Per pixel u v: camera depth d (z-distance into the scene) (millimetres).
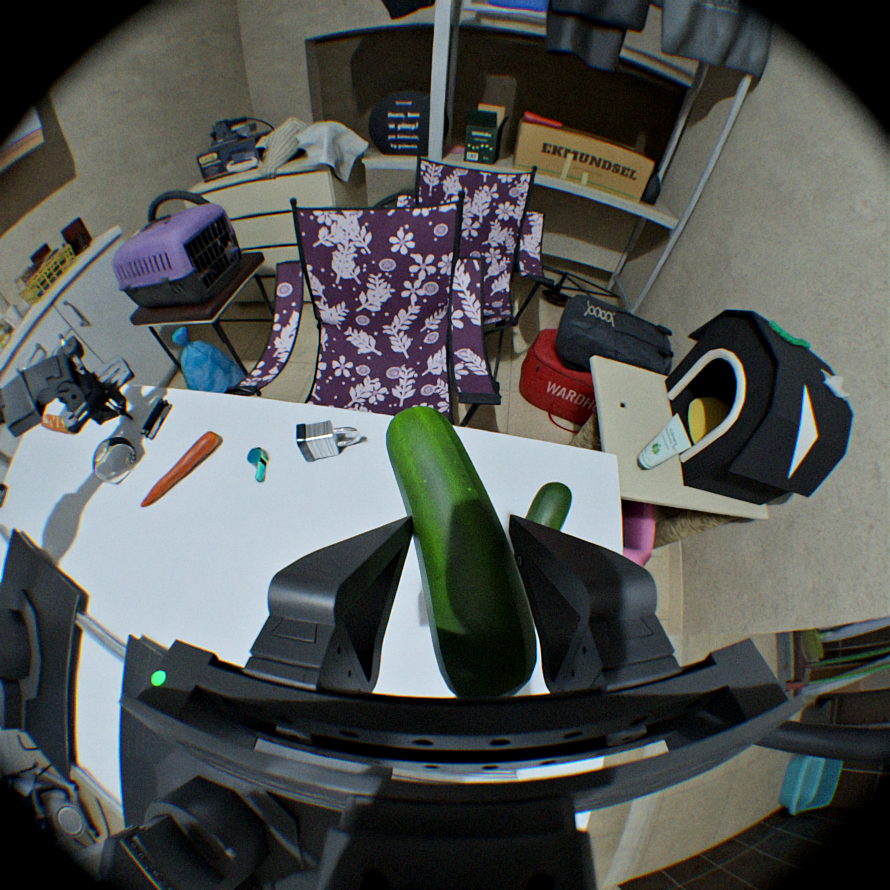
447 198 1051
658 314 1380
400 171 2064
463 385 720
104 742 170
